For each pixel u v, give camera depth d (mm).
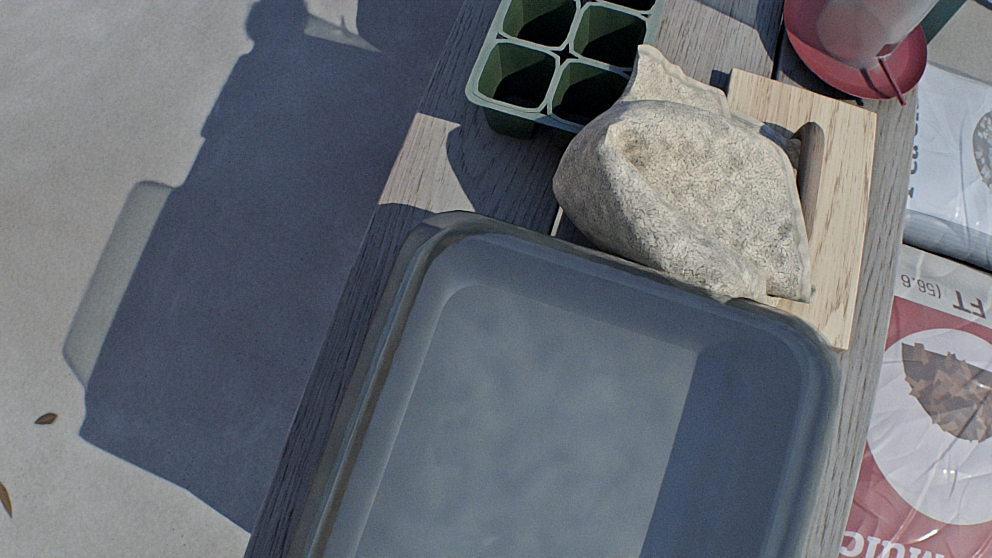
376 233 479
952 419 757
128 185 992
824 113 486
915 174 891
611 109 401
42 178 999
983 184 889
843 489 428
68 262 961
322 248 961
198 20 1071
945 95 925
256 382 912
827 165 475
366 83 1030
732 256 371
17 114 1033
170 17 1075
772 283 418
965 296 841
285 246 962
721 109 475
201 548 852
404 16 1062
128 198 987
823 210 466
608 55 506
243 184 989
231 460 884
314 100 1024
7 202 990
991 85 952
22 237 973
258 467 881
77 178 998
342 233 966
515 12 480
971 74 1033
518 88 497
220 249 963
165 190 989
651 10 459
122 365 919
